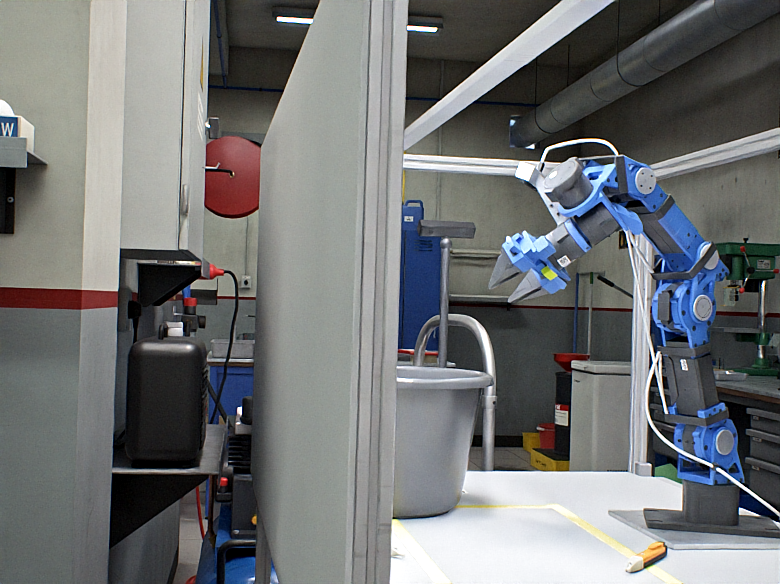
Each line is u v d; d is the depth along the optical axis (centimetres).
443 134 870.2
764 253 528.7
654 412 539.4
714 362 564.9
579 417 692.4
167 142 178.7
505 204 877.2
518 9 716.3
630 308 759.3
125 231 177.6
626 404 666.8
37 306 125.4
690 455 166.9
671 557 153.0
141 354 175.2
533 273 166.4
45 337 125.5
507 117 877.8
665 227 162.7
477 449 856.3
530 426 879.1
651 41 574.0
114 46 148.5
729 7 484.6
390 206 78.7
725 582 140.1
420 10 725.7
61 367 125.8
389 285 78.7
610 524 174.6
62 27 126.0
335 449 85.5
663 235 165.4
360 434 78.2
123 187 177.6
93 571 144.7
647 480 220.7
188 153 179.1
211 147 434.4
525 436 858.0
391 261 78.7
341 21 90.6
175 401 175.7
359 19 79.8
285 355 138.1
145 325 280.2
